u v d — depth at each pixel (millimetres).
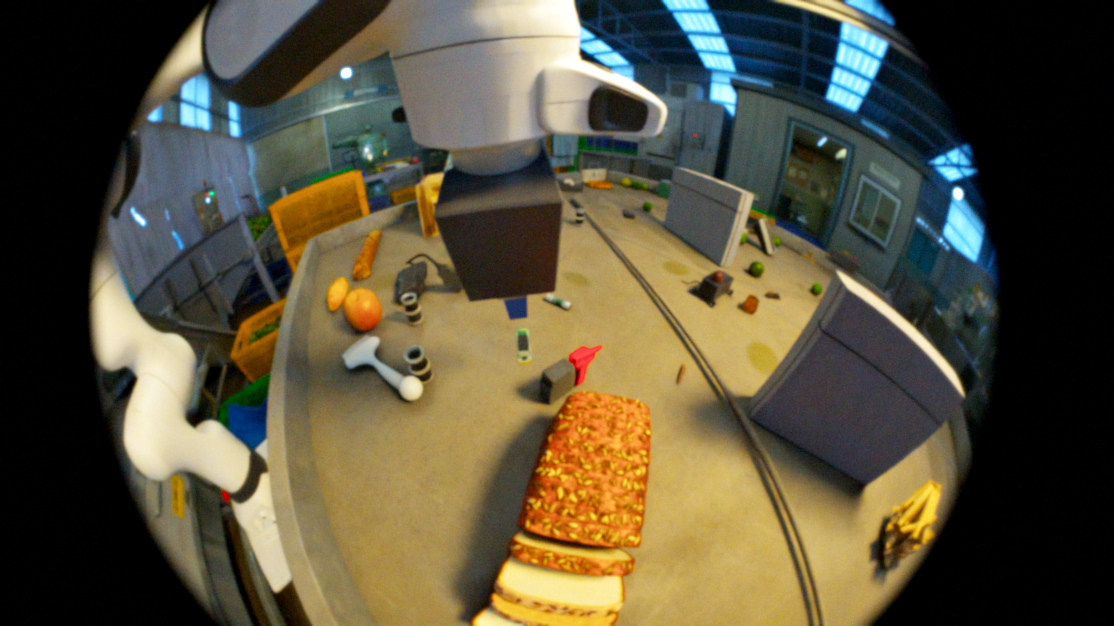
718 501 211
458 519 210
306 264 537
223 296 828
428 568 159
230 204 2205
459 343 423
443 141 91
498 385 359
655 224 943
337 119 4234
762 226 788
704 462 256
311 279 555
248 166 2897
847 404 165
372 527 181
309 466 203
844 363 163
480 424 309
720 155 4652
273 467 147
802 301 556
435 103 75
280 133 3243
